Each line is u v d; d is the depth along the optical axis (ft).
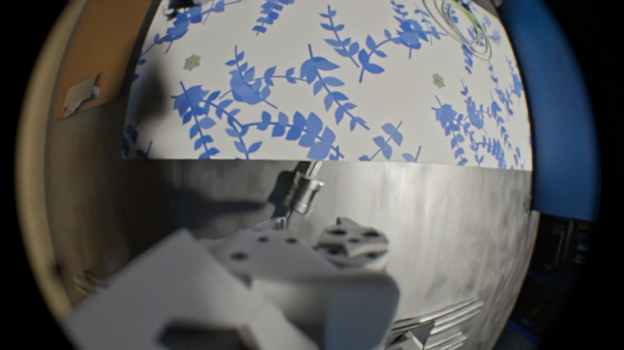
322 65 0.672
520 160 0.794
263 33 0.650
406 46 0.703
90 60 0.548
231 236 0.199
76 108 0.549
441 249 0.737
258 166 0.664
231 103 0.646
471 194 0.749
